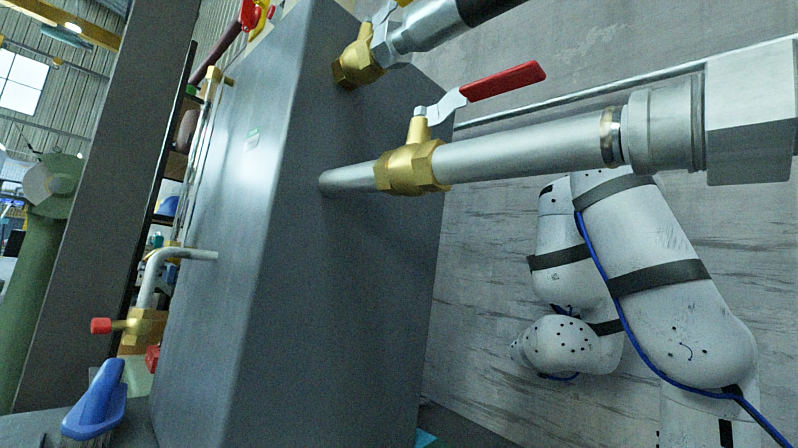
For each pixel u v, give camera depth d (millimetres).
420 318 506
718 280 463
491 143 219
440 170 251
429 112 291
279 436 344
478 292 728
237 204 410
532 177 694
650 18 595
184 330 462
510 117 718
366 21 384
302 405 363
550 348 449
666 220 315
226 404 311
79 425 402
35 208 1096
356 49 355
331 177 359
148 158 993
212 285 414
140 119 980
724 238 467
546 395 588
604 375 534
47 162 1116
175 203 1929
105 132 924
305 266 366
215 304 391
